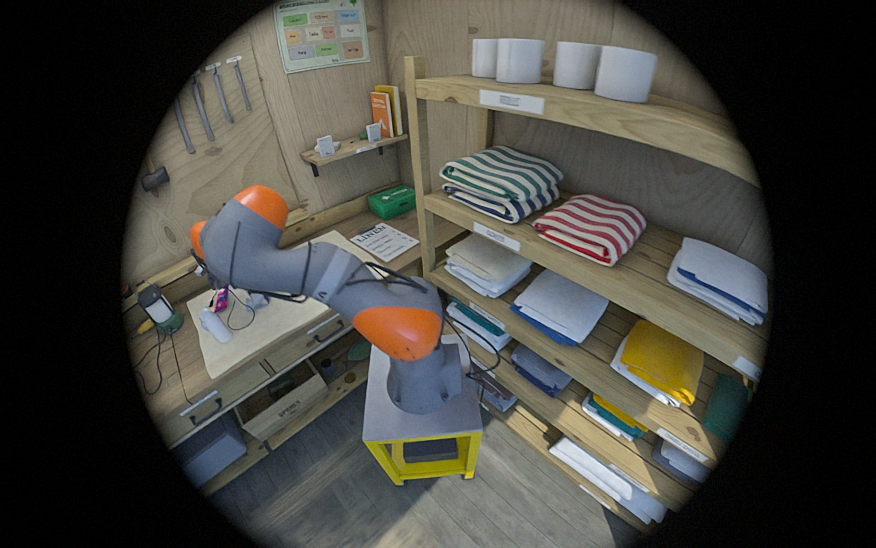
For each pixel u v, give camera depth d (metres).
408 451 1.198
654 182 0.796
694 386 0.730
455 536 1.185
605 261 0.691
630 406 0.782
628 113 0.456
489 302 1.101
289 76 1.049
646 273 0.671
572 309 0.955
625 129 0.474
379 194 1.595
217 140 0.967
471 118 1.152
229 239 0.506
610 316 1.035
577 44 0.565
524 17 0.799
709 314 0.565
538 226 0.799
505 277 1.053
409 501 1.301
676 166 0.731
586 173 0.937
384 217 1.524
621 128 0.478
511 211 0.823
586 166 0.925
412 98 0.802
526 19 0.799
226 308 1.067
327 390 1.495
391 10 1.122
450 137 1.285
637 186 0.838
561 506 1.258
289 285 0.576
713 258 0.616
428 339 0.658
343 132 1.340
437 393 0.887
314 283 0.589
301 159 1.258
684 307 0.583
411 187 1.691
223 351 0.914
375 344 0.656
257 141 1.077
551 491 1.314
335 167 1.399
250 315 1.039
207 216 1.064
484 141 1.111
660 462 0.936
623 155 0.823
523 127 1.014
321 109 1.211
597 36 0.695
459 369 0.879
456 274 1.208
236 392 0.946
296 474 1.377
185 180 0.944
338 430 1.564
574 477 1.230
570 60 0.594
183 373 0.841
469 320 1.360
